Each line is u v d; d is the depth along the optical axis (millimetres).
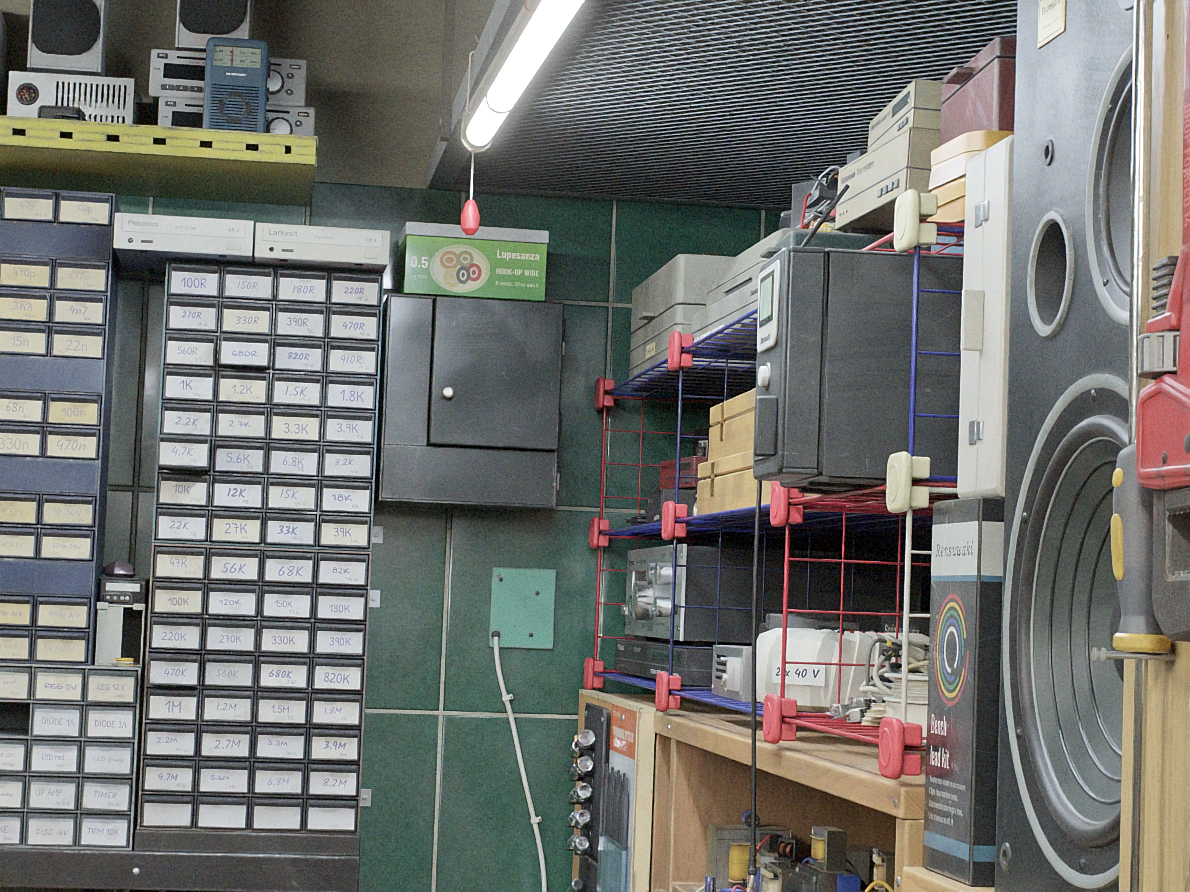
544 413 2897
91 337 2824
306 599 2841
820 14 2104
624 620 3057
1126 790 1134
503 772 3022
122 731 2798
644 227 3095
